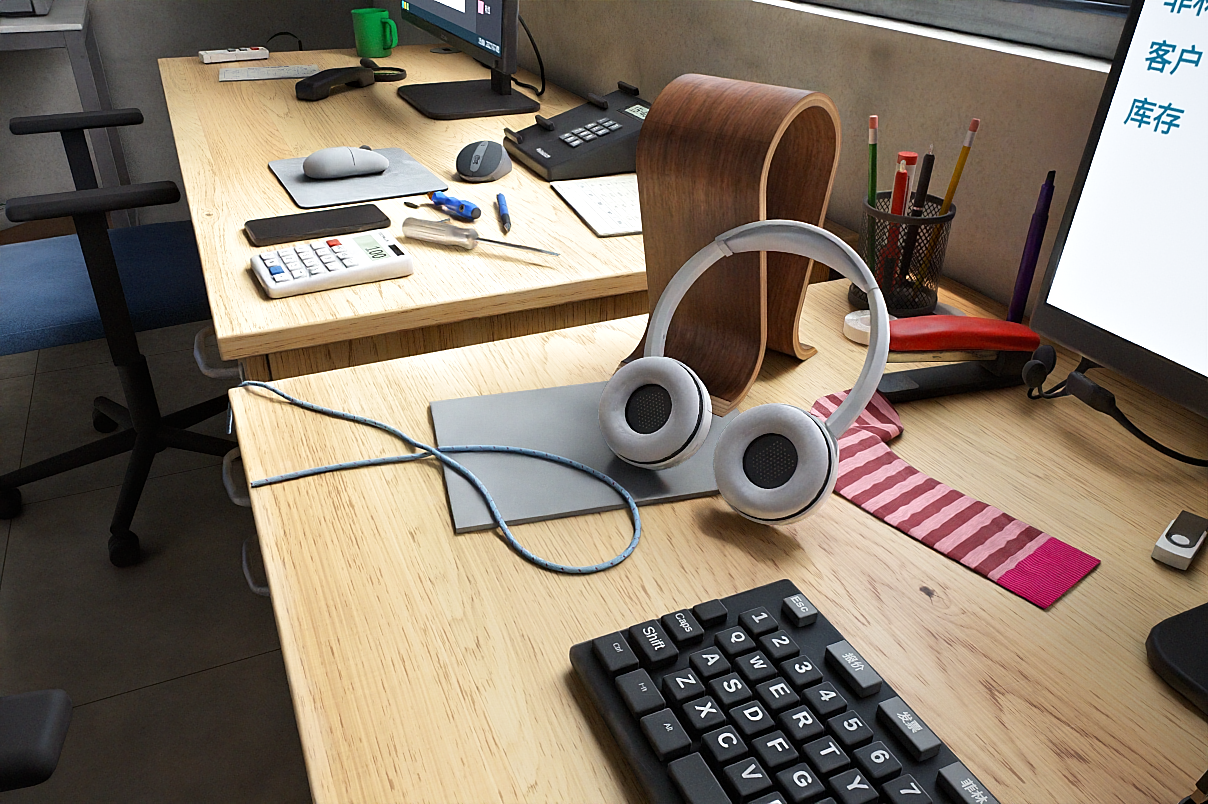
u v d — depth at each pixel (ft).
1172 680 1.539
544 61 6.069
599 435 2.202
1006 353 2.419
